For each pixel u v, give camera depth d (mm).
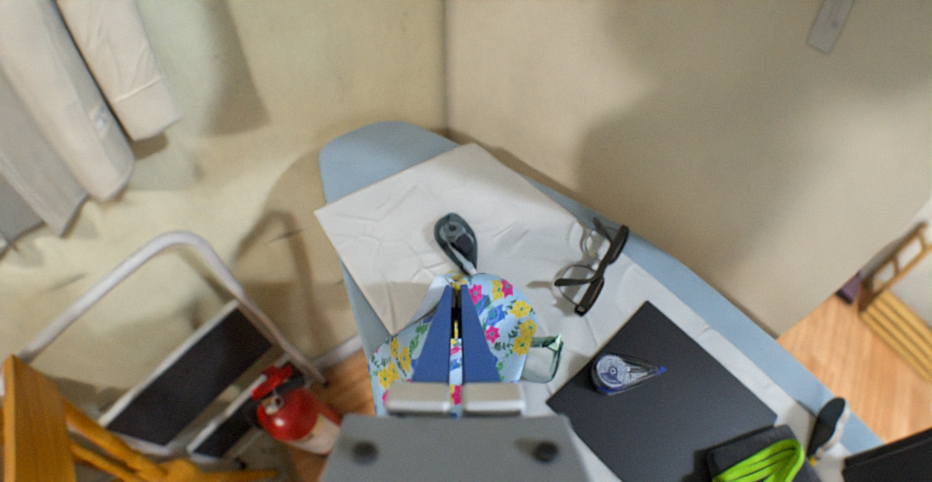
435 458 68
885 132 184
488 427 78
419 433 75
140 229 456
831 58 201
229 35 399
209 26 372
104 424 358
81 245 383
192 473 474
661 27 326
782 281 330
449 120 791
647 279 342
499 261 353
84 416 289
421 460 67
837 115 218
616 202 509
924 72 136
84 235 381
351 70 573
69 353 430
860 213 229
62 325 266
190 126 436
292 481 823
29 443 157
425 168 454
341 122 628
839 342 1143
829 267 274
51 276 356
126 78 272
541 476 63
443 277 200
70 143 260
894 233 203
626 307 318
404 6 554
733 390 252
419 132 527
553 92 508
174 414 498
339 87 579
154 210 460
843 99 207
